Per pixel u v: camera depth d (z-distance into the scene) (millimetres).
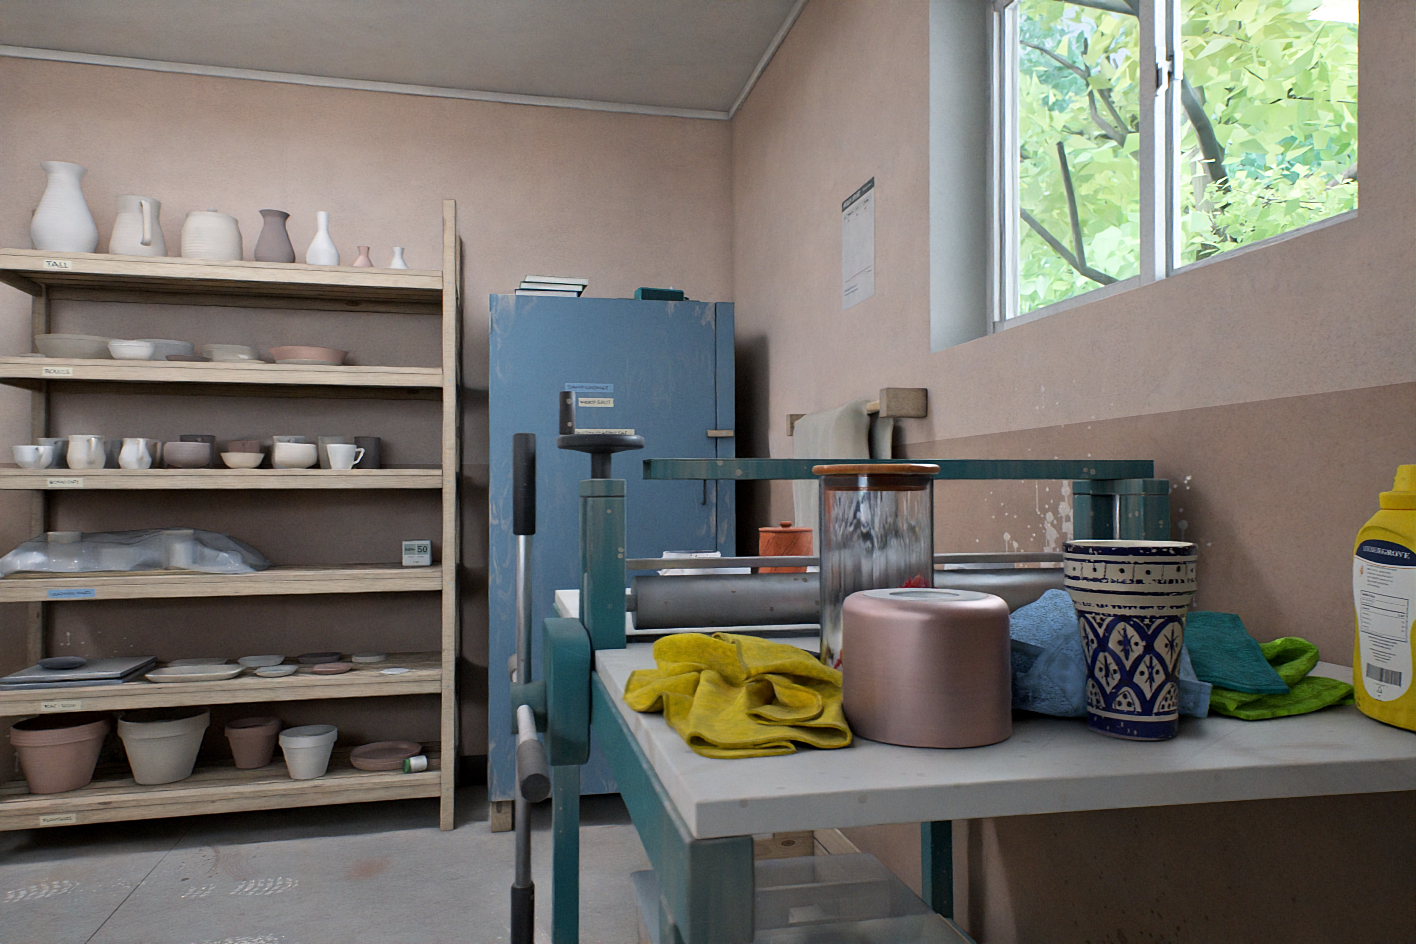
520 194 3509
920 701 663
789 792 566
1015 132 2028
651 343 3042
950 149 2033
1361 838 1031
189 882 2604
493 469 2932
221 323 3292
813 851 2398
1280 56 7877
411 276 2983
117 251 2996
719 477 1162
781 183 3050
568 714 1061
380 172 3410
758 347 3308
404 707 3386
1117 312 1416
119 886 2589
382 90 3403
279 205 3339
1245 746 673
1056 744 675
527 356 2961
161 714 3102
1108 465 1271
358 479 2937
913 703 664
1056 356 1566
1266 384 1149
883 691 675
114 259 2814
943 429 1953
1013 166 1972
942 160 2028
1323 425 1072
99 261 2806
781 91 3053
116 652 3205
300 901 2471
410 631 3396
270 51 3184
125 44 3150
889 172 2223
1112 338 1427
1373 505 1013
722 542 3073
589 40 3094
